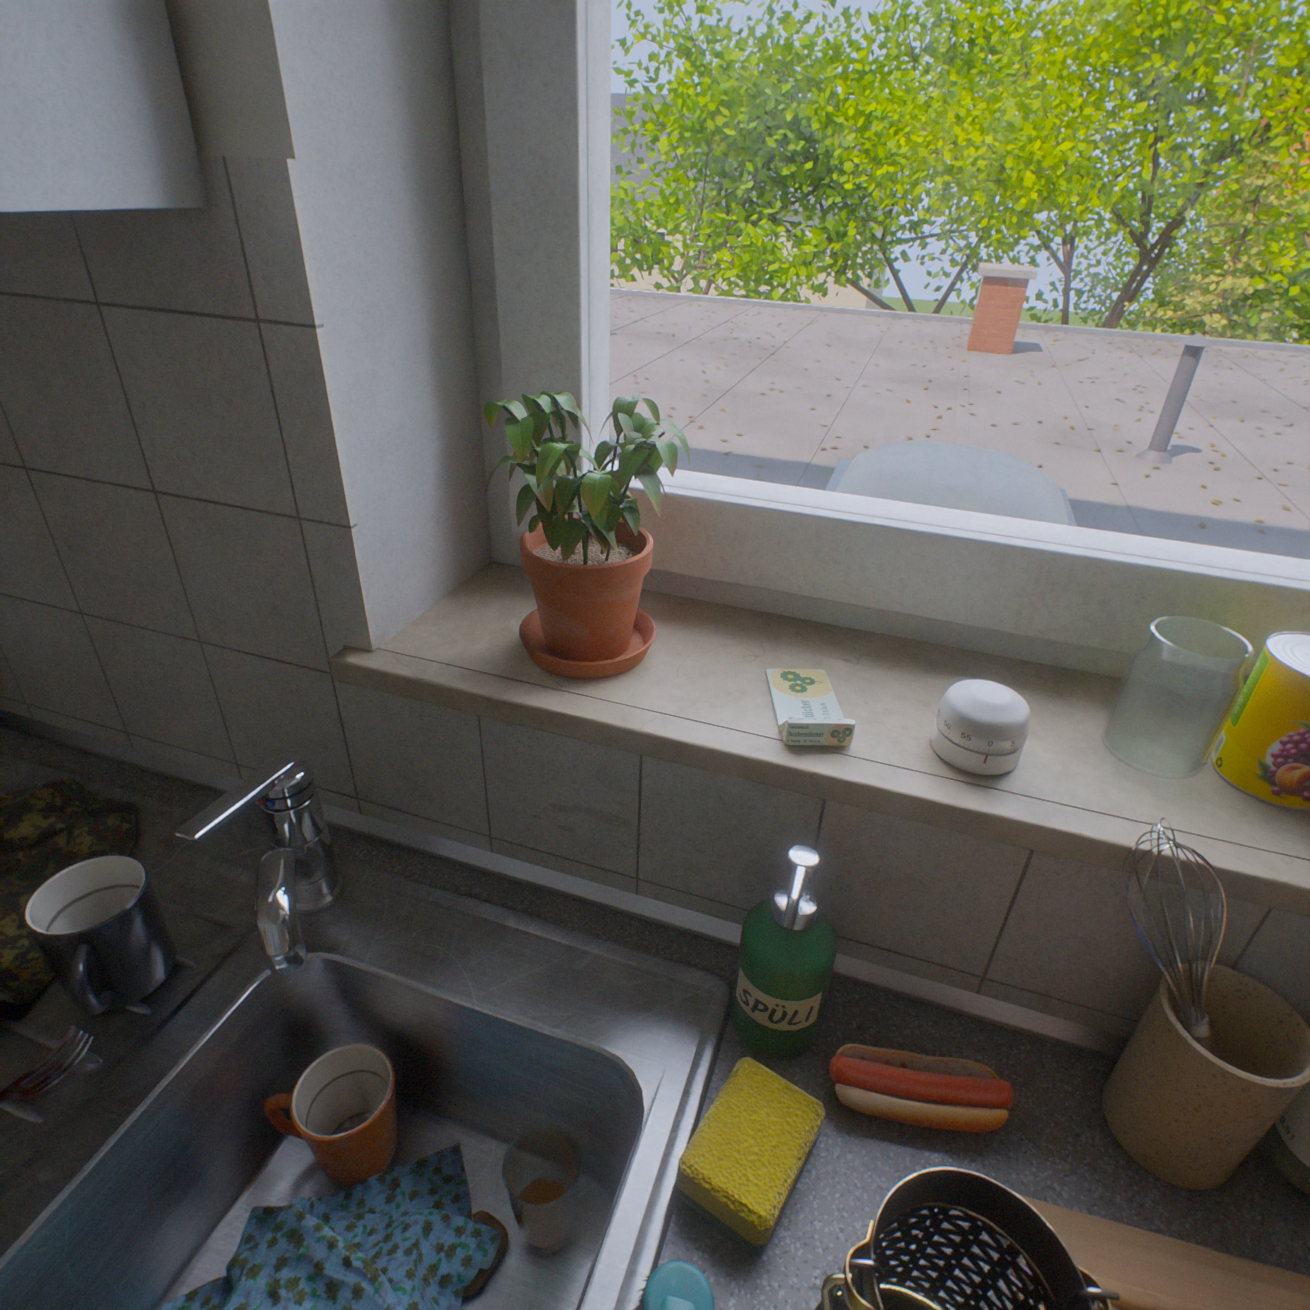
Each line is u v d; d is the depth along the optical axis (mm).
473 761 714
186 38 493
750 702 645
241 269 549
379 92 566
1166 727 637
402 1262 593
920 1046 632
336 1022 718
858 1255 344
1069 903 581
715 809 648
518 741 684
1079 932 591
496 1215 668
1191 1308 467
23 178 424
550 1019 637
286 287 545
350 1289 569
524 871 758
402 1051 708
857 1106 566
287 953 488
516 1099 682
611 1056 615
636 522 634
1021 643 713
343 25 523
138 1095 574
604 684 659
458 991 656
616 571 618
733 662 697
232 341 580
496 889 753
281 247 532
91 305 606
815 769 574
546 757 682
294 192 512
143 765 878
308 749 783
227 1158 654
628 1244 505
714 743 596
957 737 569
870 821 603
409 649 695
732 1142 524
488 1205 674
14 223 592
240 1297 569
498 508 824
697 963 691
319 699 742
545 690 648
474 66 631
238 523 666
